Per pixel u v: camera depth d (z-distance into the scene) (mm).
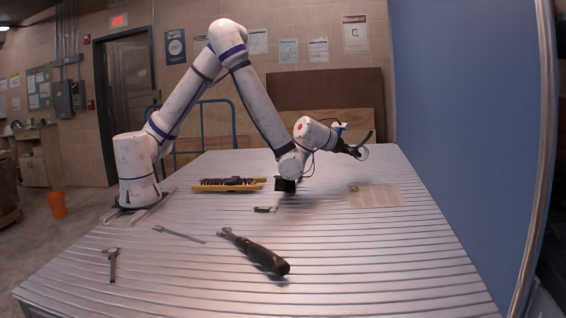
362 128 3614
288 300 795
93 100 4323
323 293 821
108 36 4100
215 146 3755
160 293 828
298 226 1211
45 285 788
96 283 839
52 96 4408
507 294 610
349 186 1581
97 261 965
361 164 1923
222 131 3816
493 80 707
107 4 3924
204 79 1449
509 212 643
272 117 1342
